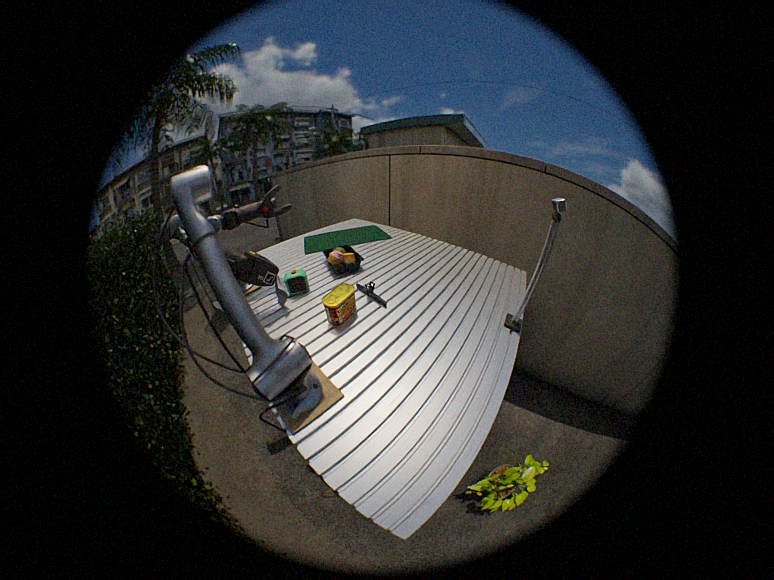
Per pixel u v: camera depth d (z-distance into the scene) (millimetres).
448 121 2348
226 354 1199
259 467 492
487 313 510
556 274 718
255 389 197
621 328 375
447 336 447
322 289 630
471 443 208
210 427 579
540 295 832
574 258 605
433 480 158
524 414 768
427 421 263
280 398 214
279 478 471
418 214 1221
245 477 382
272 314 510
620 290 379
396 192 1254
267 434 718
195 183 146
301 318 504
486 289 618
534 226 731
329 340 440
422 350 414
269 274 465
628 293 326
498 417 818
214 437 528
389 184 1266
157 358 580
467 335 444
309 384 298
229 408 786
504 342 406
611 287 434
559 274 703
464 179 898
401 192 1227
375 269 748
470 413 264
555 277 727
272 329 457
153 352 555
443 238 1173
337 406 292
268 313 512
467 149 788
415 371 365
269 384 204
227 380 982
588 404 538
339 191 1654
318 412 270
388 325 489
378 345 431
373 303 568
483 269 747
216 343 1275
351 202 1611
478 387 312
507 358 361
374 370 370
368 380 348
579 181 432
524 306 406
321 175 1730
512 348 384
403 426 258
